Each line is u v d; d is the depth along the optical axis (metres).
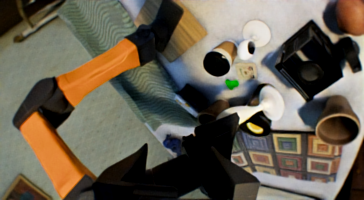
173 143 1.078
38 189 0.794
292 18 0.285
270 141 0.565
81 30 0.690
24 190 0.723
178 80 0.666
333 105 0.295
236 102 0.568
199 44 0.481
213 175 0.162
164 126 1.114
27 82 0.794
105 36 0.698
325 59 0.292
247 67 0.428
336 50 0.256
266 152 0.627
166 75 0.656
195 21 0.417
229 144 0.233
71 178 0.191
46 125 0.244
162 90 0.743
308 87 0.272
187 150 0.215
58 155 0.216
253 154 0.692
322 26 0.253
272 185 0.853
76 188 0.183
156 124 1.004
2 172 0.630
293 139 0.491
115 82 0.969
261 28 0.333
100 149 1.164
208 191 0.192
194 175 0.210
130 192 0.102
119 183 0.100
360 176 0.628
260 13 0.320
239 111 0.264
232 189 0.112
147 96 0.879
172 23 0.444
